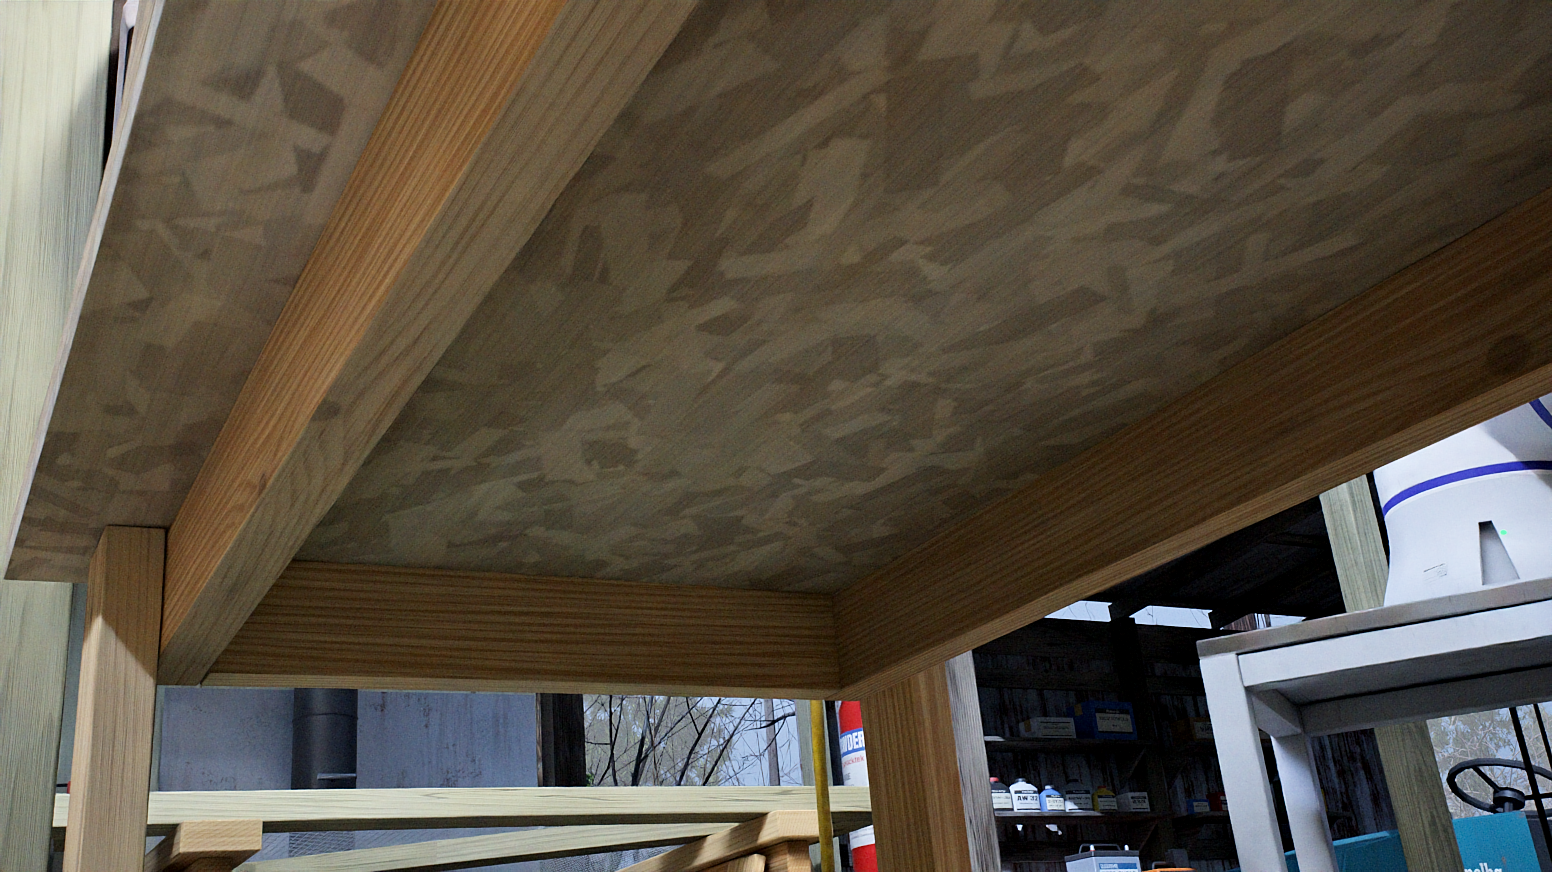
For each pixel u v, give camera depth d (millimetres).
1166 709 7506
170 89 641
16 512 1116
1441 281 872
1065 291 882
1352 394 917
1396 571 1371
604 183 732
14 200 1322
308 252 769
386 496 1085
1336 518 4119
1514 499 1316
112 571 1077
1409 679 1469
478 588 1251
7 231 1310
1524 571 1277
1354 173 789
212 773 4129
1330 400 930
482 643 1237
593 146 542
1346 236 852
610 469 1076
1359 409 911
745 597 1367
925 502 1200
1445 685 1484
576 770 4566
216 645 1068
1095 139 736
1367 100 728
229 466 912
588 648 1278
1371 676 1443
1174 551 1067
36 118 1356
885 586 1336
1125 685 7358
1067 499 1134
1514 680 1460
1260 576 7531
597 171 722
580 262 801
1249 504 984
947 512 1228
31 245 1315
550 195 569
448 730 4464
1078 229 816
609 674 1279
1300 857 1497
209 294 799
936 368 965
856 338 915
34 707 1192
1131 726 7069
